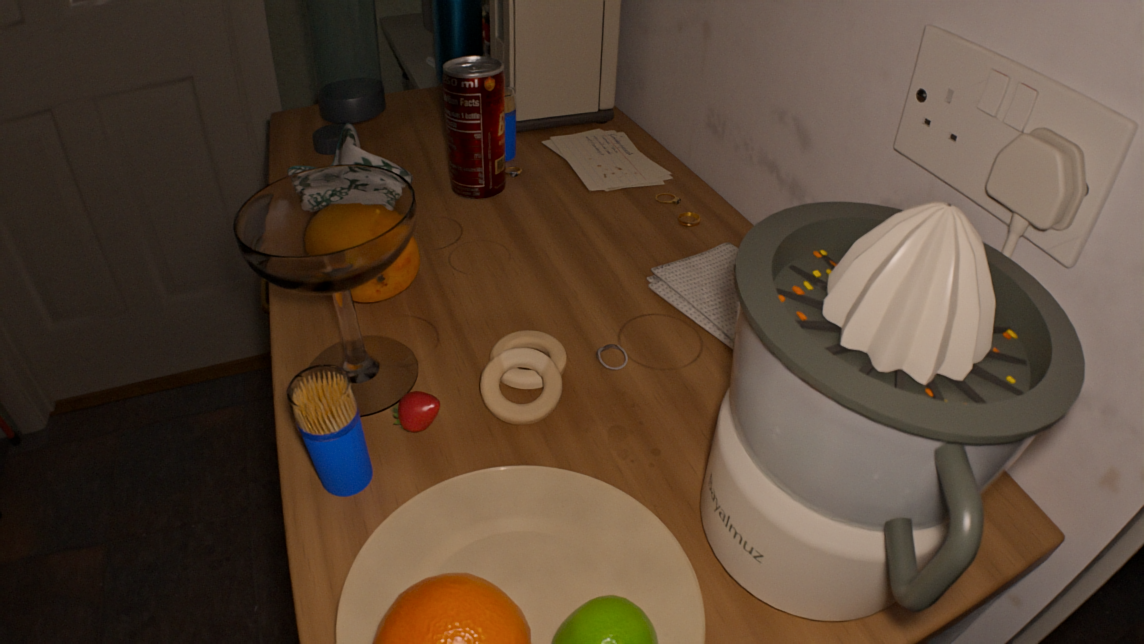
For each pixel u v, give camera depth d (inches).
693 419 15.75
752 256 10.21
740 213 23.64
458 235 21.84
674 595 11.59
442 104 31.17
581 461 14.68
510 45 25.59
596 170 25.49
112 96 47.04
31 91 43.28
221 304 62.36
